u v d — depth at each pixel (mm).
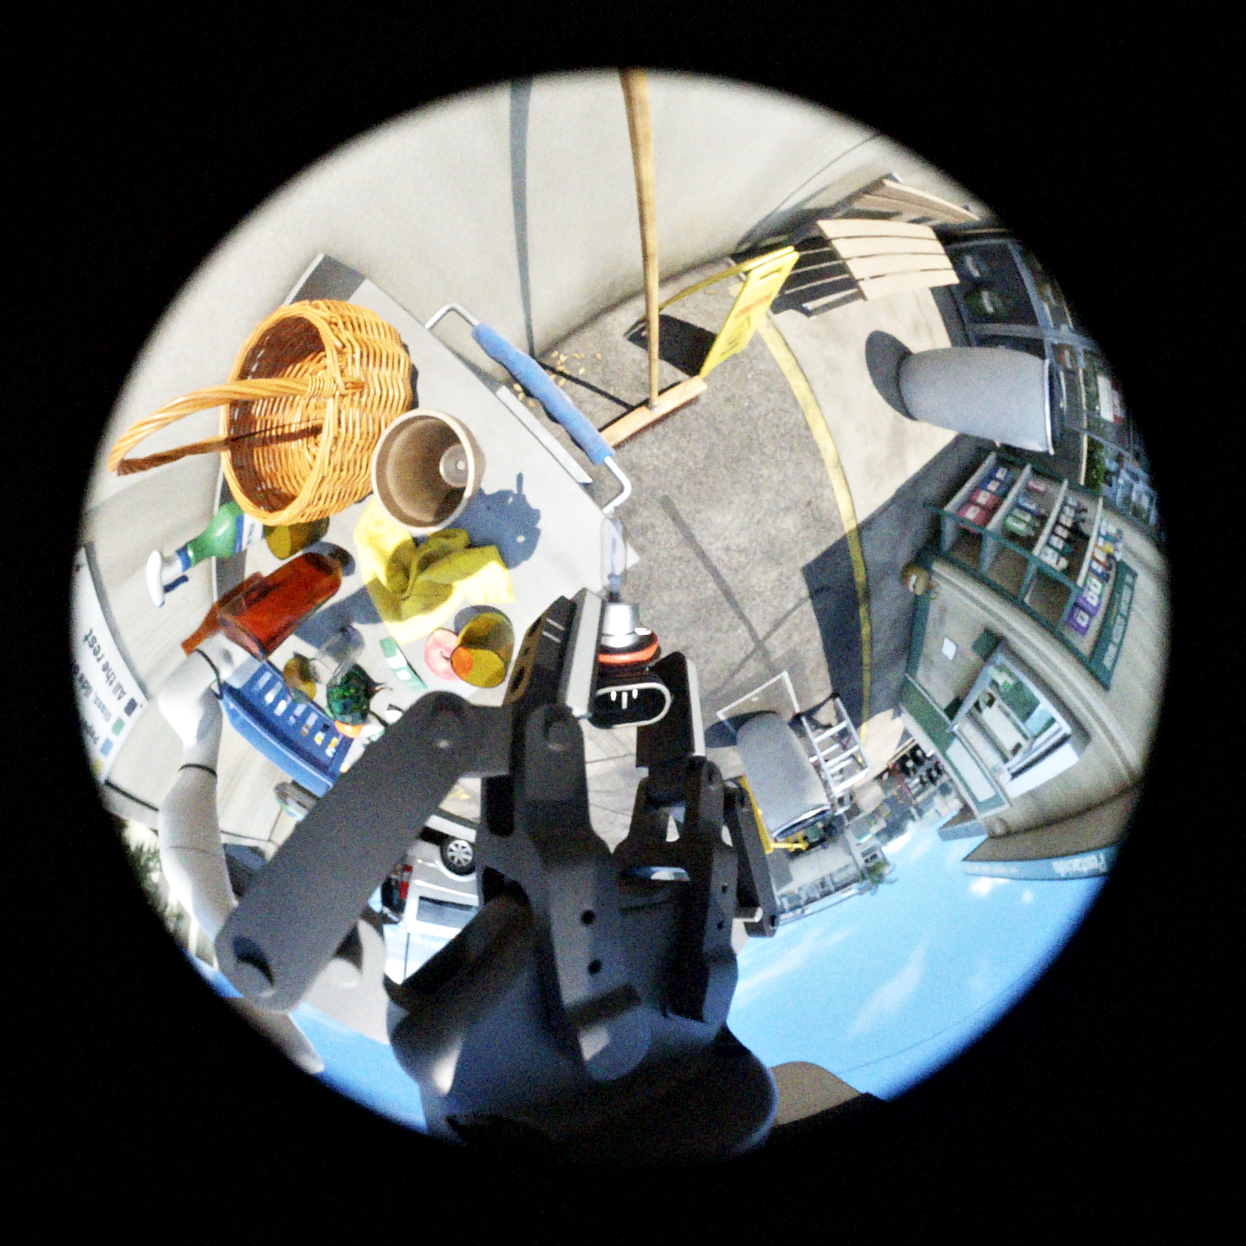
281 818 1393
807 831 5311
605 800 2696
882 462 1054
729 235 351
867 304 524
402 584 299
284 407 127
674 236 326
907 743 4266
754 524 1244
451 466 263
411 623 364
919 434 925
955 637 1281
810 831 5231
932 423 747
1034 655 488
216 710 113
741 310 438
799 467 1092
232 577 210
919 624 1734
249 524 166
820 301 586
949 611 1272
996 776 839
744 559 1342
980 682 919
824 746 2811
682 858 51
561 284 401
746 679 1831
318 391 86
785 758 1675
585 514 323
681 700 85
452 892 2645
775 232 328
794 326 695
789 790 1488
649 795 75
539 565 351
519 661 66
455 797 2564
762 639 1648
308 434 178
